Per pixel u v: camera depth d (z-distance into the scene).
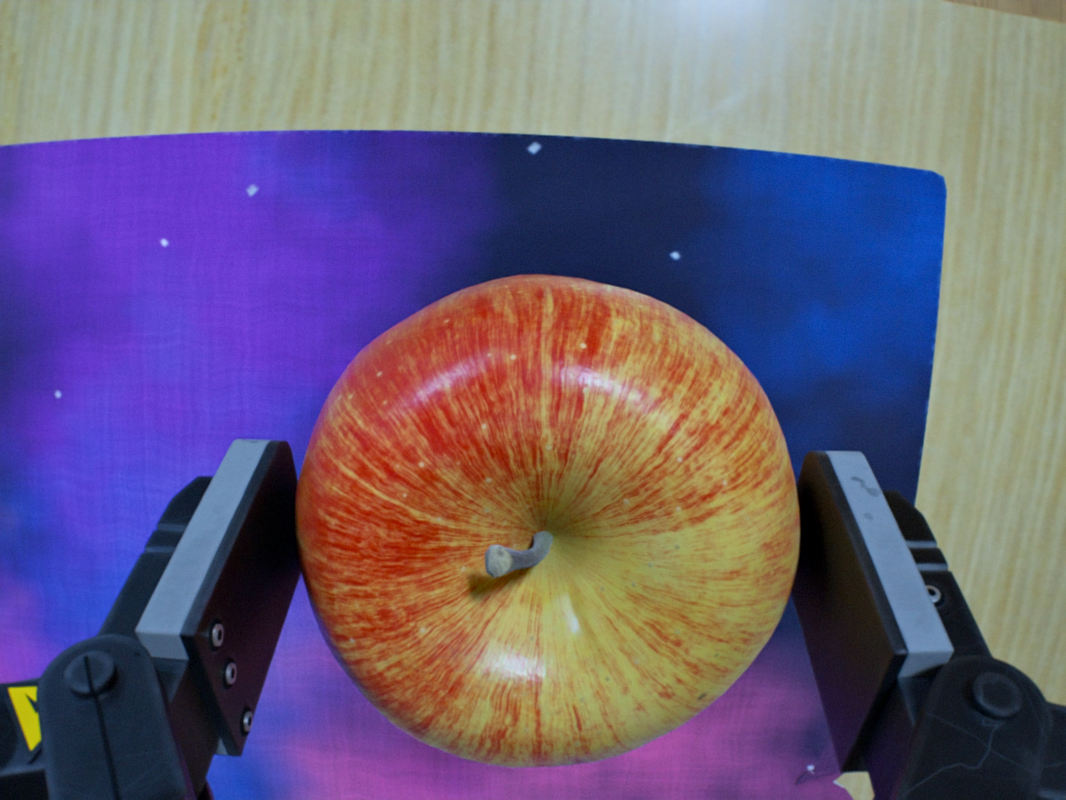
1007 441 0.365
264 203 0.355
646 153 0.349
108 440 0.372
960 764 0.066
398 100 0.349
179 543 0.092
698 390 0.093
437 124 0.350
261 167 0.353
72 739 0.068
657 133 0.349
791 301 0.357
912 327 0.357
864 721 0.084
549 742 0.096
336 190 0.354
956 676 0.074
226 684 0.088
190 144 0.352
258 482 0.101
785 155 0.348
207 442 0.371
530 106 0.349
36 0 0.344
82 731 0.069
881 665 0.081
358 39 0.346
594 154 0.350
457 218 0.355
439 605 0.095
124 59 0.348
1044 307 0.355
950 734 0.068
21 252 0.360
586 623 0.098
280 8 0.344
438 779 0.392
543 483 0.096
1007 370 0.360
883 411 0.363
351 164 0.352
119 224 0.357
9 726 0.074
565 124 0.349
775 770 0.388
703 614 0.092
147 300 0.362
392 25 0.344
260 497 0.101
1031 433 0.364
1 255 0.360
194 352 0.365
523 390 0.090
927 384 0.360
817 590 0.103
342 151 0.351
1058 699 0.383
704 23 0.342
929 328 0.357
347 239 0.357
